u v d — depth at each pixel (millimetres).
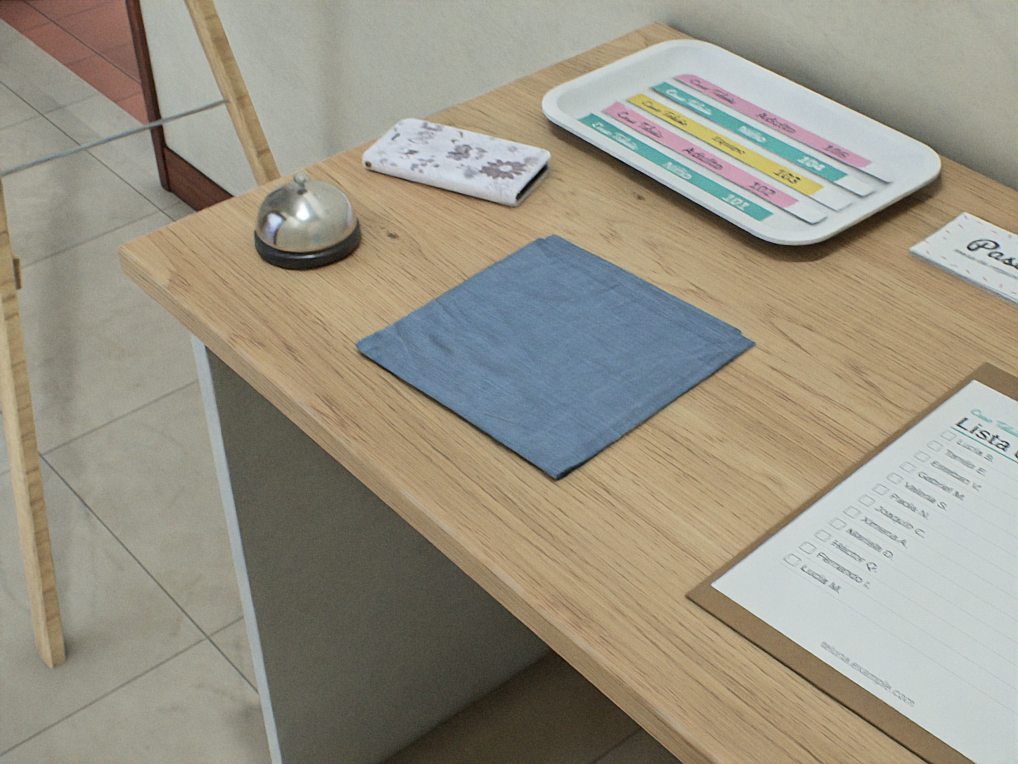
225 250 1265
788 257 1237
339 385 1126
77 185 2790
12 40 3242
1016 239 1238
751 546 985
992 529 991
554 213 1295
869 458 1046
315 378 1133
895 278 1211
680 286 1210
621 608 951
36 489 1817
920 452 1049
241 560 1491
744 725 880
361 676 1690
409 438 1079
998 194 1300
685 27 1554
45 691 1888
